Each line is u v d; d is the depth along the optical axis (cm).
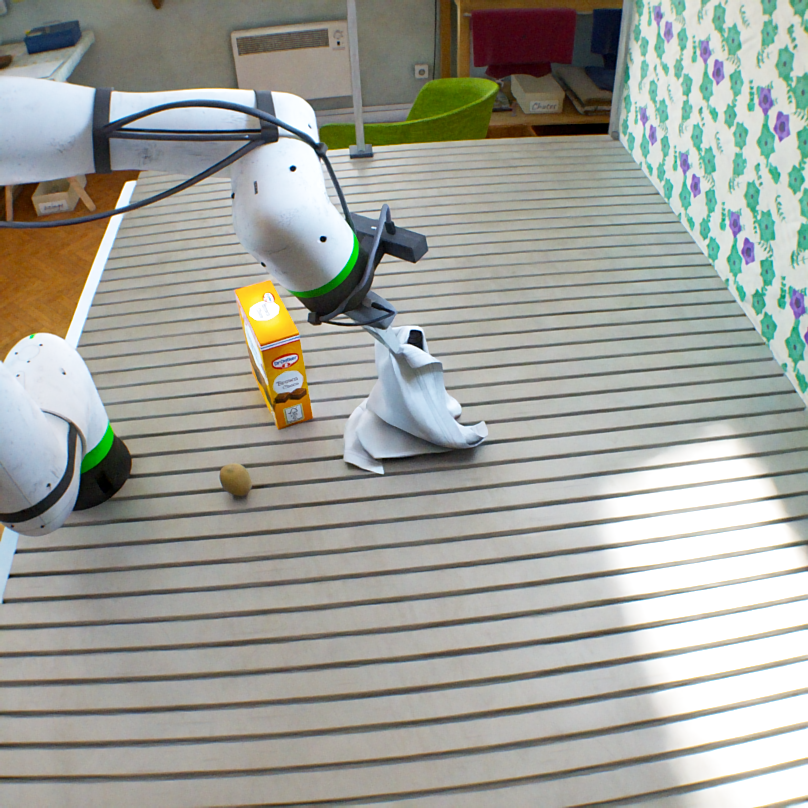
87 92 75.0
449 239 158.4
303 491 110.8
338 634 94.6
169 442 118.6
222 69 382.3
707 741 81.2
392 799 79.6
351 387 126.4
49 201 353.8
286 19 367.6
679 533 102.9
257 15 363.9
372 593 98.1
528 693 87.2
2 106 70.1
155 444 118.4
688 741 81.4
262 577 100.2
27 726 84.3
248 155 77.4
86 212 357.0
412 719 85.4
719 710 85.0
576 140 193.3
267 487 112.7
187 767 81.2
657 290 143.9
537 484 110.3
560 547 102.2
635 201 169.3
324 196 78.4
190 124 77.4
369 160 187.2
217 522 107.0
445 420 111.6
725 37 129.0
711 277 147.9
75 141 74.3
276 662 91.1
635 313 138.8
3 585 99.6
